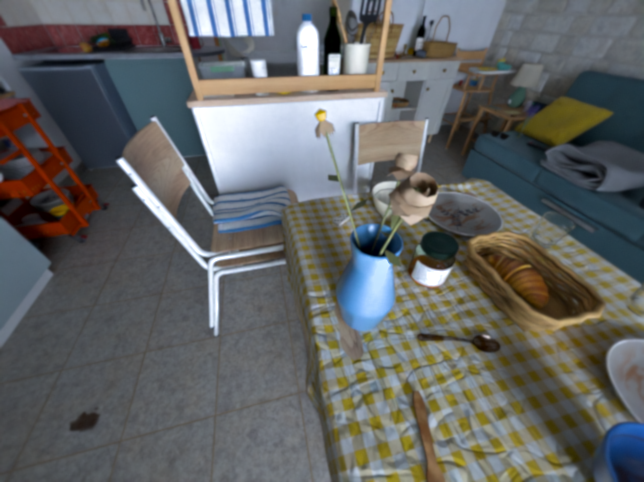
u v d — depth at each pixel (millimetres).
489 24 2640
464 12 2514
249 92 959
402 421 348
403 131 1176
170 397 1017
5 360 1117
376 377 389
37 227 1508
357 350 421
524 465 316
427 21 2487
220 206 1059
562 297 482
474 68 2516
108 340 1188
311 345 443
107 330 1225
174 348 1163
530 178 1735
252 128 1053
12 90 1835
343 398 363
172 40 2472
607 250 1396
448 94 2640
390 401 365
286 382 1062
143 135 809
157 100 2237
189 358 1131
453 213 698
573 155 1512
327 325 450
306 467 865
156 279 1459
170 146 935
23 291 1248
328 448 365
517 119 2167
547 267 507
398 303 489
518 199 1849
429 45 2367
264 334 1218
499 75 2710
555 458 321
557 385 384
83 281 1443
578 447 329
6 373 1078
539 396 372
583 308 444
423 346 426
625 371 392
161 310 1309
